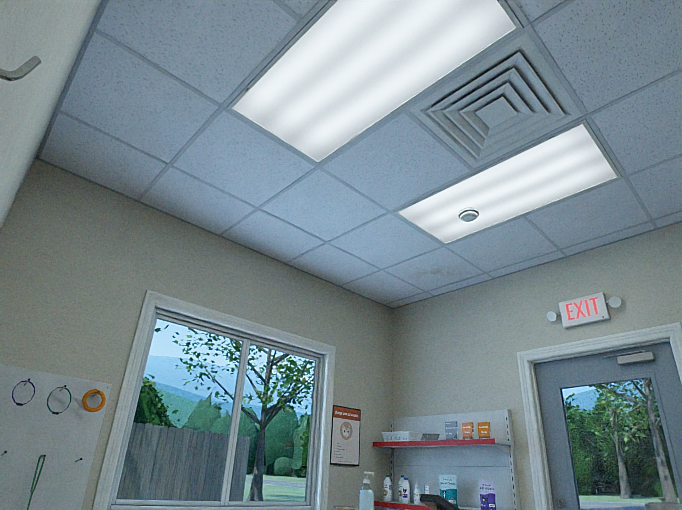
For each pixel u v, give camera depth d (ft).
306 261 11.171
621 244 9.426
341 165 7.624
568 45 5.242
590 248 9.858
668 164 7.108
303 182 8.127
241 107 6.485
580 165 7.293
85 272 7.778
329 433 10.584
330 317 11.927
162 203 8.969
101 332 7.664
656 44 5.115
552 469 9.069
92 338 7.524
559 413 9.385
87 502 6.677
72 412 6.906
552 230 9.245
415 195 8.336
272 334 10.328
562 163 7.276
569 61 5.451
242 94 6.222
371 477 11.166
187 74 5.942
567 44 5.230
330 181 8.063
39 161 7.755
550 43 5.237
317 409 10.807
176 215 9.382
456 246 10.089
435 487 10.512
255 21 5.179
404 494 10.422
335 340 11.790
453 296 12.410
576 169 7.395
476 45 5.345
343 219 9.258
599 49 5.254
